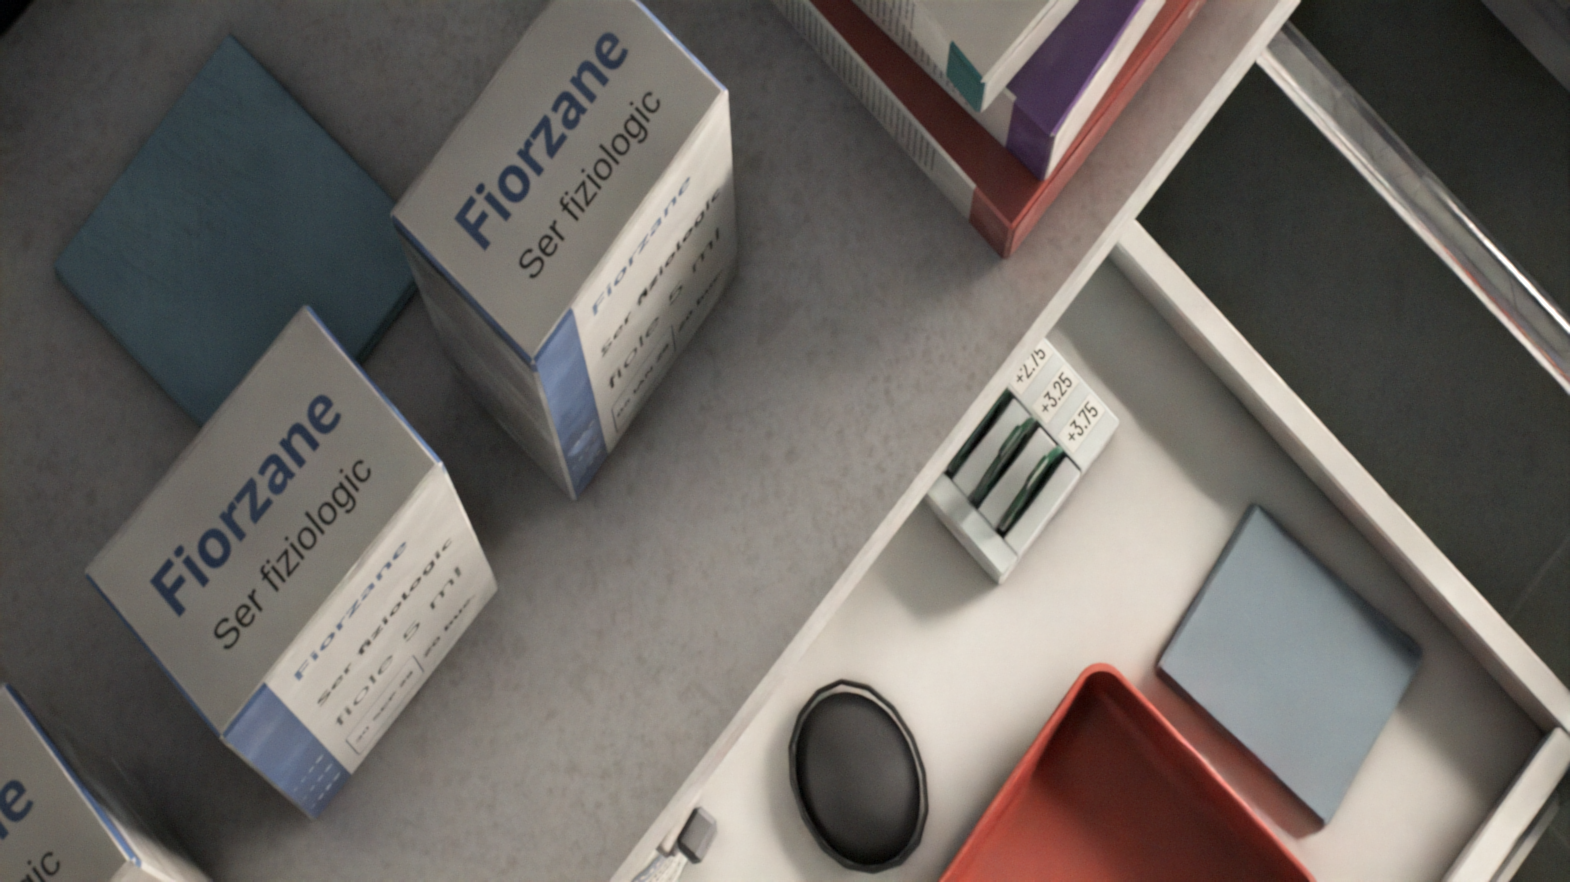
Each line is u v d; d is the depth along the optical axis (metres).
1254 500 1.166
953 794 1.142
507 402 0.619
